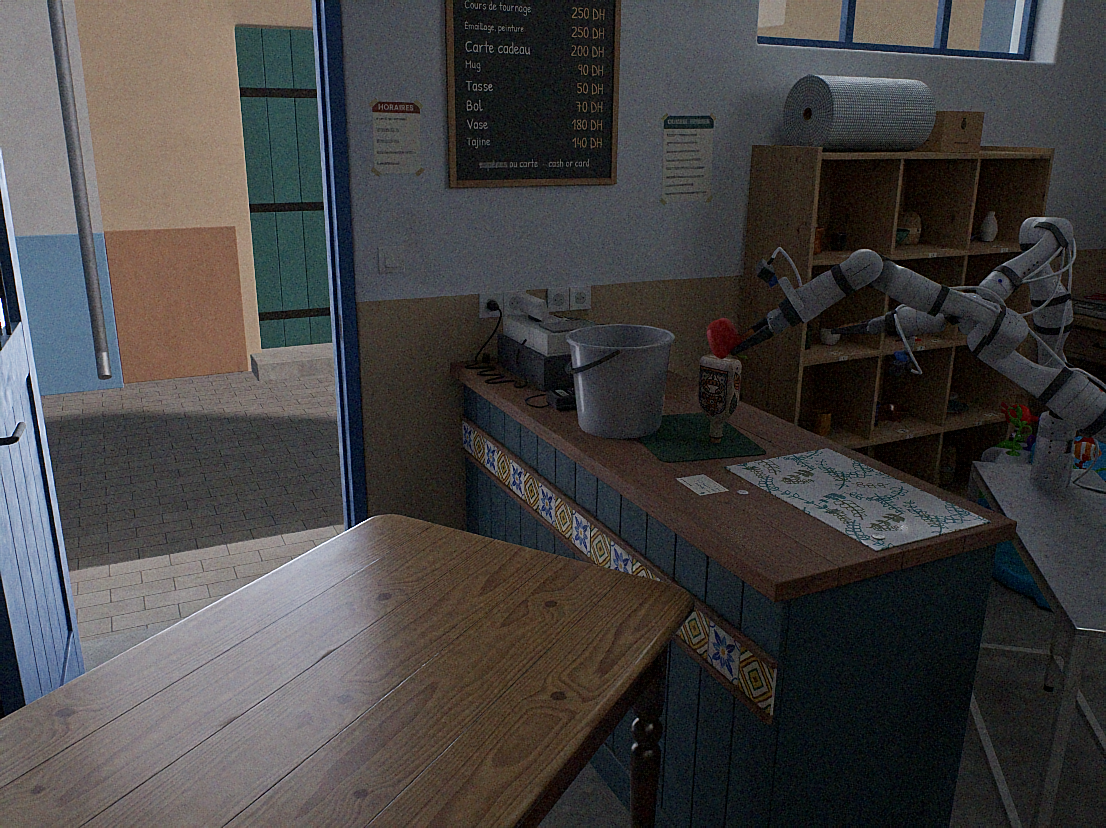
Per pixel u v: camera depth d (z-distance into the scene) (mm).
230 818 1237
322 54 2702
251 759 1354
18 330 2343
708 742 1950
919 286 1935
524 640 1676
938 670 1919
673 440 2321
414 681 1549
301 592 1838
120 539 3808
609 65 3042
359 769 1336
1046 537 2199
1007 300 3839
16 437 1809
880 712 1870
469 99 2867
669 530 1990
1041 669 2951
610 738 2384
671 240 3342
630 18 3041
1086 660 3002
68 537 3820
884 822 1982
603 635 1695
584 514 2331
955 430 4165
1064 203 4224
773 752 1759
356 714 1460
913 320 2271
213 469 4586
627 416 2307
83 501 4183
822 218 3612
